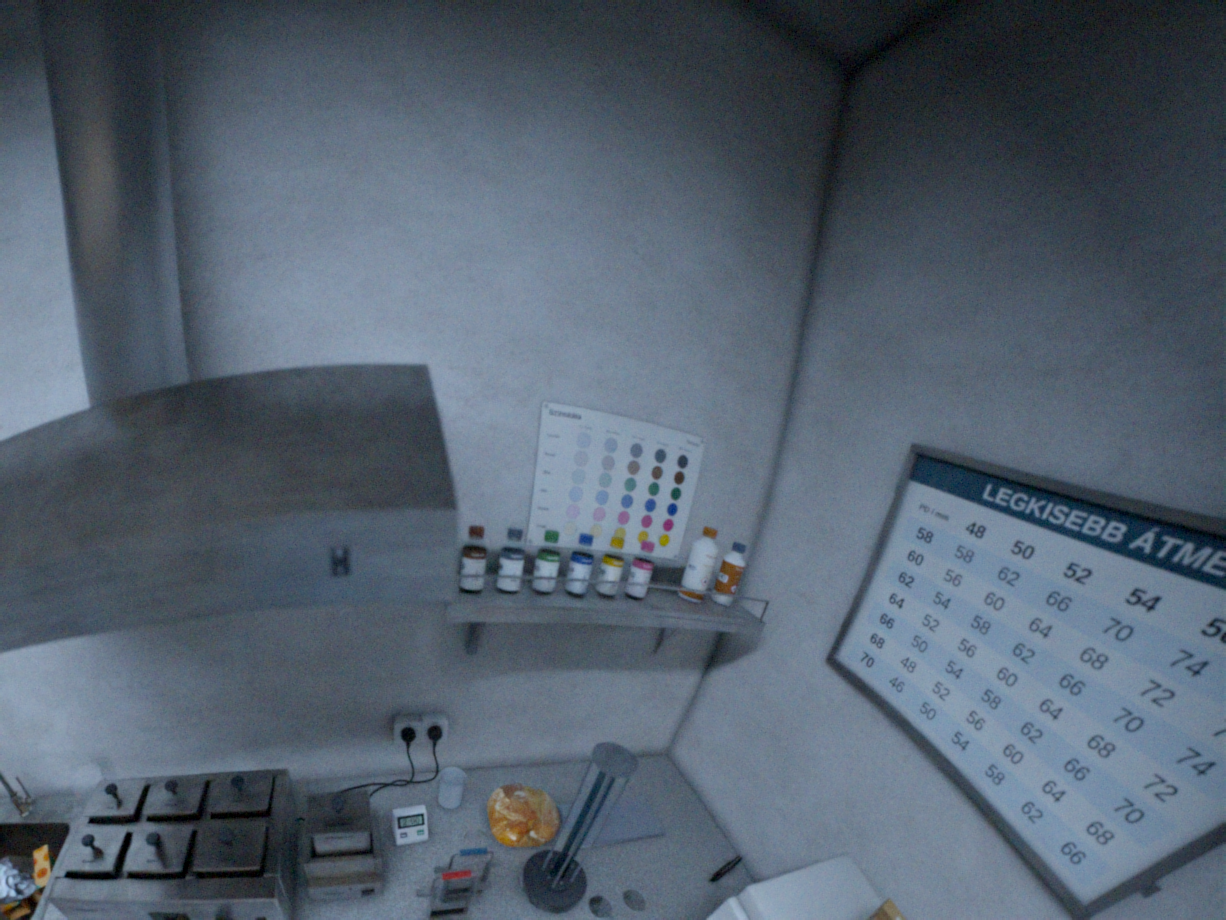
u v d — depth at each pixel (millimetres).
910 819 458
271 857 824
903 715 466
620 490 738
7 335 419
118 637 900
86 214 229
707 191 270
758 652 862
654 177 278
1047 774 193
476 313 518
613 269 428
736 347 486
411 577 419
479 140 279
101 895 748
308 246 424
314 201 364
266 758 1191
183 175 296
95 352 372
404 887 978
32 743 1080
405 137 281
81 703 1009
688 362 533
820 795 697
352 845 894
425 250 437
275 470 373
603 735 1222
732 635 946
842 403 415
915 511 351
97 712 1034
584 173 300
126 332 362
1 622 394
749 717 920
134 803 902
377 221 397
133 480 369
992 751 284
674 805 1121
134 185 223
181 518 364
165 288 353
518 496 759
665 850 1006
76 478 369
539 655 1022
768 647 825
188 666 974
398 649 992
